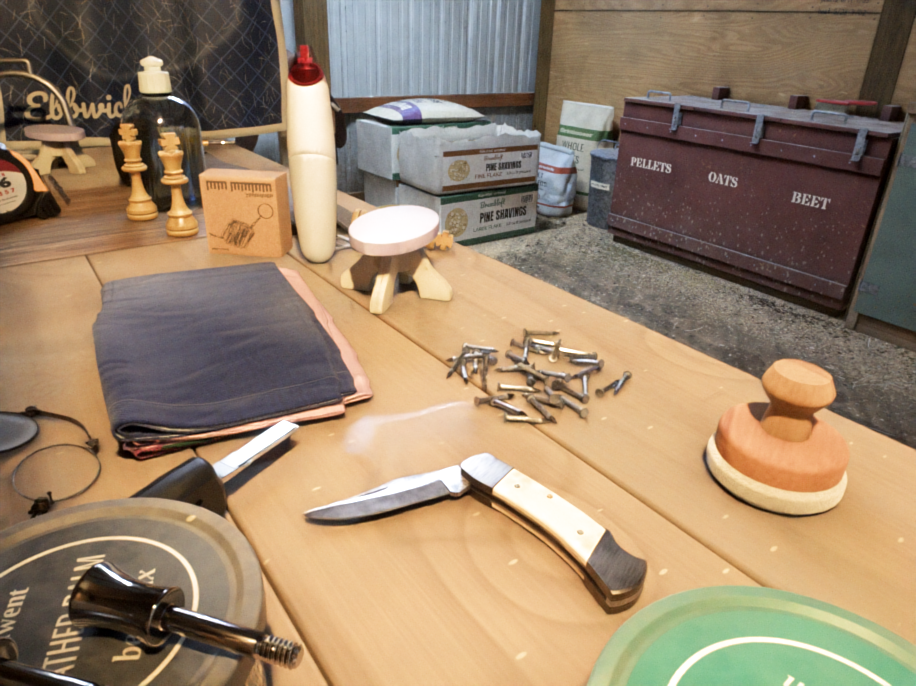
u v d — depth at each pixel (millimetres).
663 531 267
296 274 510
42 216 647
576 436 329
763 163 2799
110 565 156
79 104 1053
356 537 258
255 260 558
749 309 2794
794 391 269
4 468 288
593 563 234
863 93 2895
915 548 262
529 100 4615
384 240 439
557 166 3943
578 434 331
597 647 215
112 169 888
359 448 313
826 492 273
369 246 435
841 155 2511
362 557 248
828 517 278
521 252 3407
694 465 310
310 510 262
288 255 574
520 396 364
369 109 3911
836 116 2859
